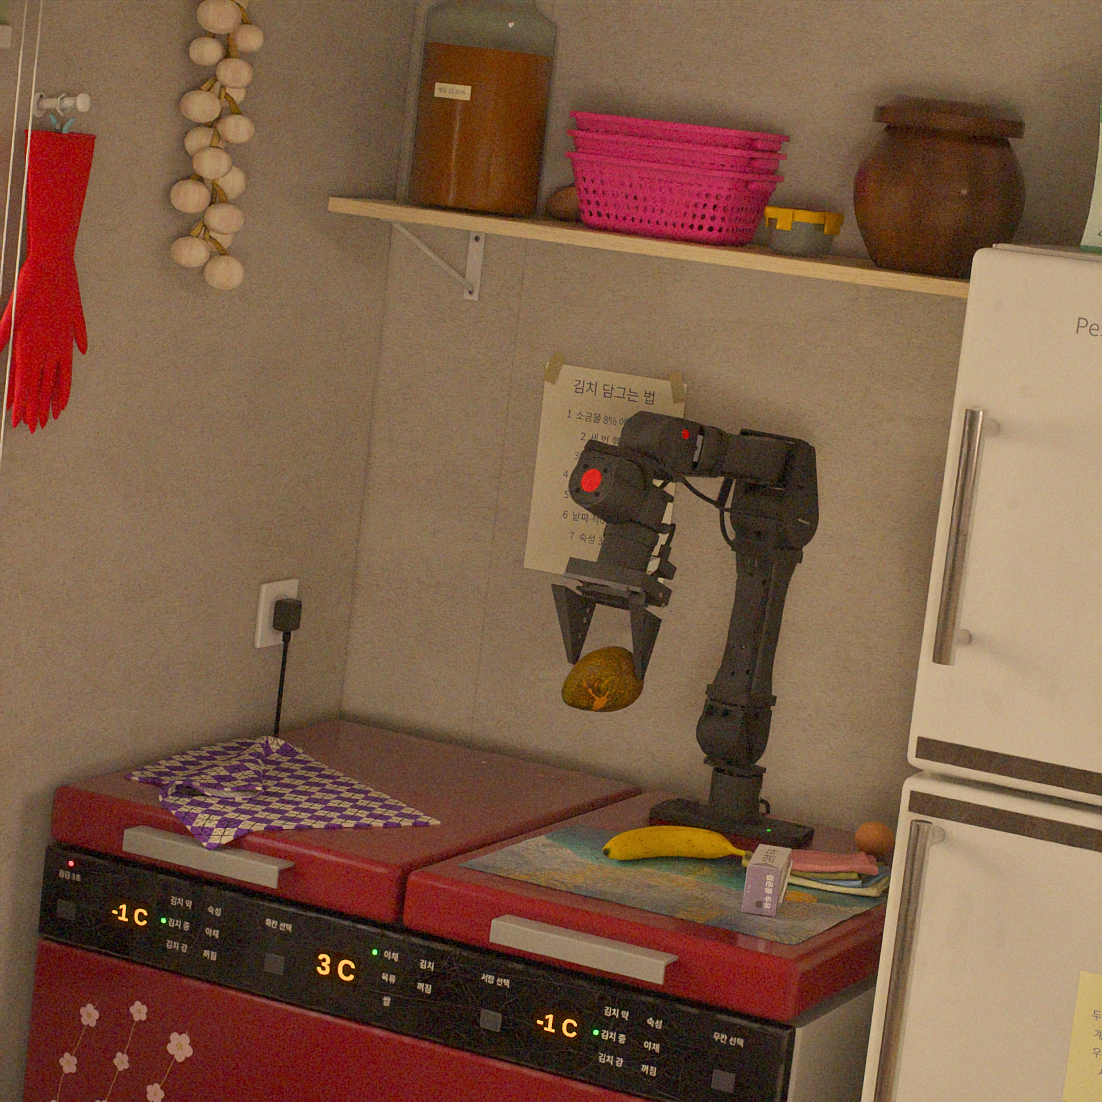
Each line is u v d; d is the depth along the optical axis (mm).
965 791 3041
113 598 3694
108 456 3637
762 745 3706
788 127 3874
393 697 4186
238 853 3421
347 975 3390
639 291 3981
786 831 3694
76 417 3567
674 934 3219
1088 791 2980
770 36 3876
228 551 3904
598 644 4043
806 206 3871
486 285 4079
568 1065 3278
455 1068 3339
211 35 3620
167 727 3846
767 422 3915
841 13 3832
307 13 3862
